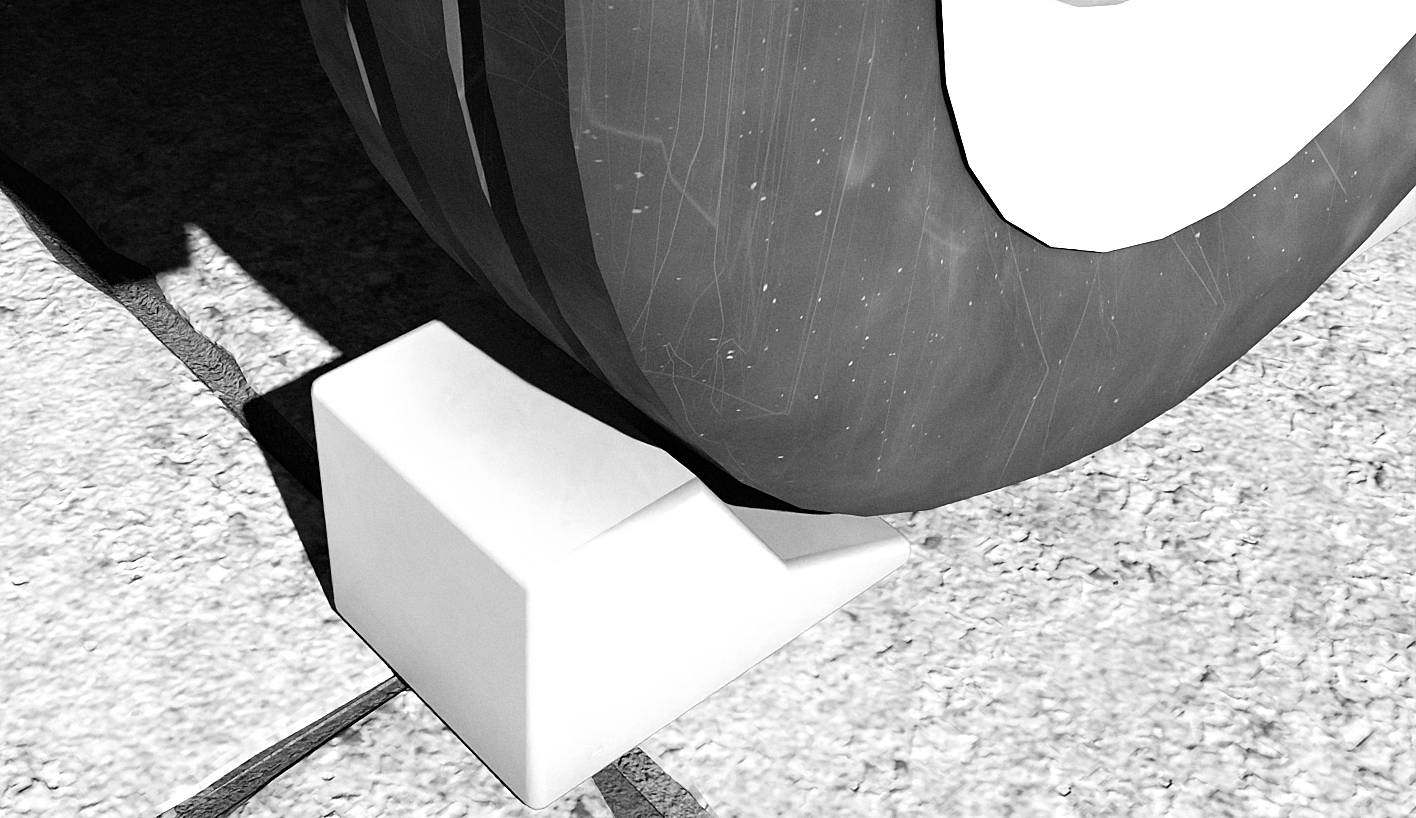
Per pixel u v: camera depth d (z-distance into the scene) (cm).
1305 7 60.4
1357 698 57.3
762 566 53.9
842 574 57.9
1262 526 63.1
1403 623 59.7
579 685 50.5
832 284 43.3
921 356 48.2
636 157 37.6
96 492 63.9
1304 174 61.4
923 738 56.1
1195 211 57.7
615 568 48.2
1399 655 58.7
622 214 38.9
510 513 48.2
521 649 48.5
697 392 44.7
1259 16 59.7
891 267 44.4
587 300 42.4
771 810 54.0
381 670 58.0
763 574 54.2
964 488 55.7
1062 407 56.6
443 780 54.7
